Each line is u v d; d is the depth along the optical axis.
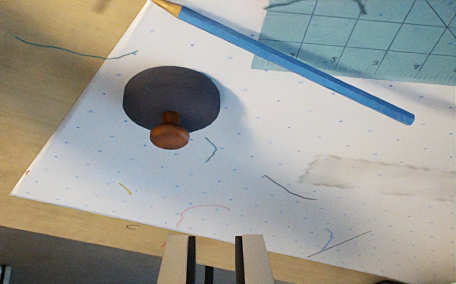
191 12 0.372
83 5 0.380
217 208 0.614
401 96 0.453
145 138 0.506
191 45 0.409
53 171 0.555
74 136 0.505
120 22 0.392
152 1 0.370
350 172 0.549
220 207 0.612
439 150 0.515
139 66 0.428
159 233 0.667
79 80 0.443
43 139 0.510
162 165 0.543
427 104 0.461
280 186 0.573
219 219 0.635
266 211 0.618
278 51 0.381
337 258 0.719
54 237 3.160
